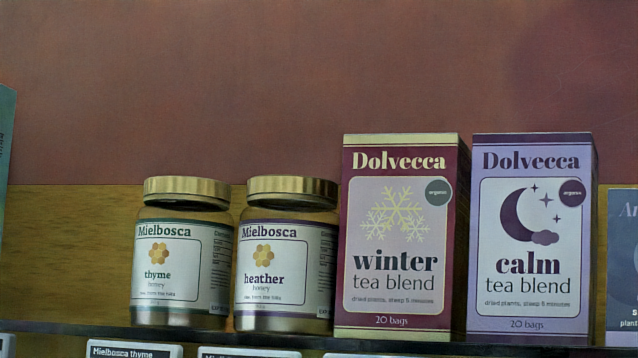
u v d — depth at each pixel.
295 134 0.956
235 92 0.981
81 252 1.000
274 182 0.705
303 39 0.970
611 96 0.876
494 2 0.922
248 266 0.700
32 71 1.055
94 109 1.024
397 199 0.673
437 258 0.659
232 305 0.944
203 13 1.007
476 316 0.648
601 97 0.879
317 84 0.958
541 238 0.644
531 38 0.906
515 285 0.644
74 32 1.048
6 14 1.078
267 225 0.697
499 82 0.908
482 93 0.910
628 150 0.864
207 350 0.659
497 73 0.910
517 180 0.655
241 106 0.977
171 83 1.003
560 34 0.899
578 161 0.645
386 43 0.945
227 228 0.741
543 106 0.892
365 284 0.670
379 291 0.666
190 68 1.000
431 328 0.652
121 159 1.005
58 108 1.037
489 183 0.660
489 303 0.647
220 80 0.988
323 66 0.959
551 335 0.631
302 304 0.688
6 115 0.915
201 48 1.000
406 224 0.669
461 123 0.911
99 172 1.010
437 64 0.927
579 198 0.641
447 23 0.931
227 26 0.996
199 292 0.718
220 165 0.972
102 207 1.002
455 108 0.915
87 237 1.001
